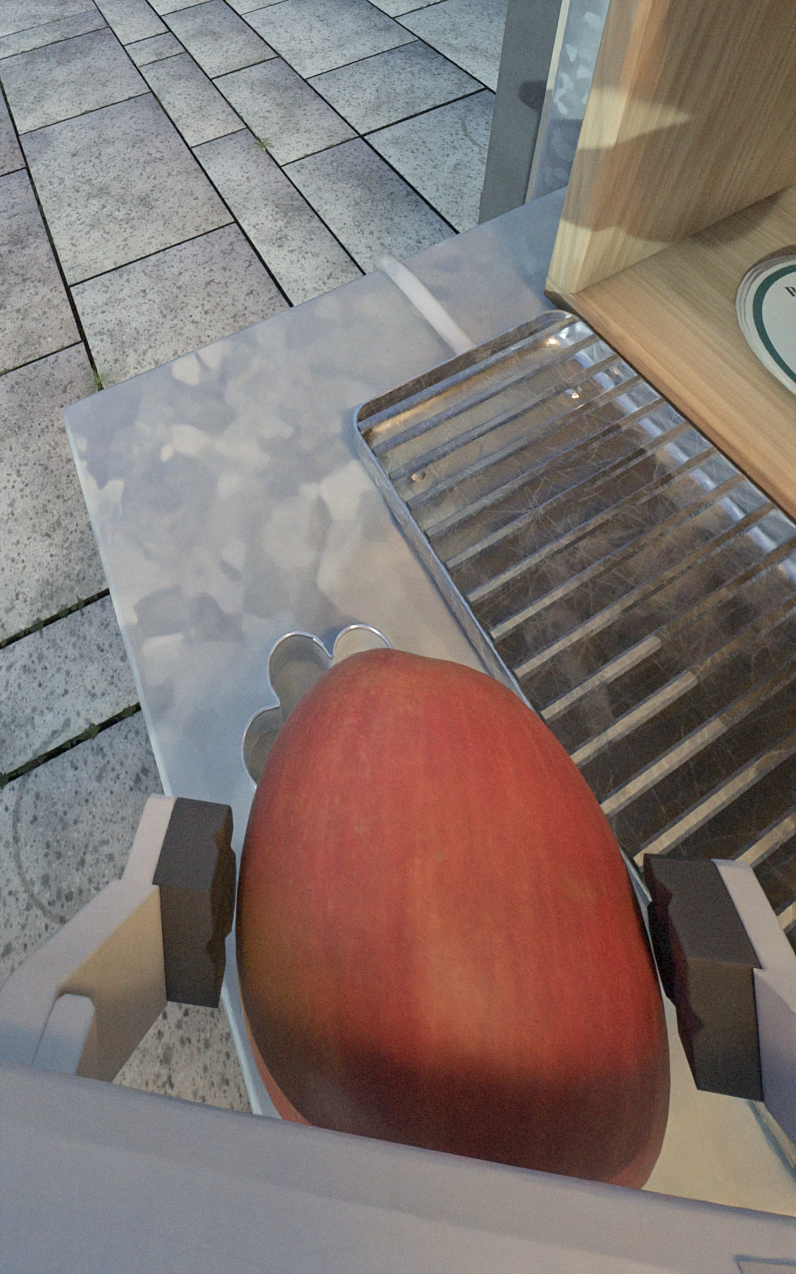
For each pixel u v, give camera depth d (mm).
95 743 917
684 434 306
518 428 336
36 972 99
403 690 125
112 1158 74
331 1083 94
